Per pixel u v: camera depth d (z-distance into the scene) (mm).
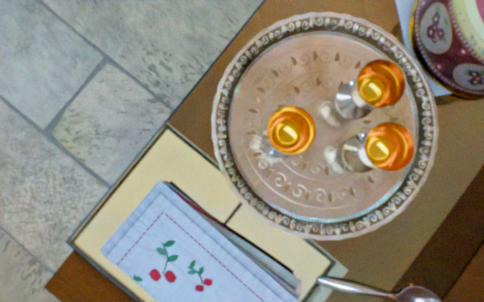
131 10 1067
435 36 498
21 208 1029
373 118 543
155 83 1055
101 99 1050
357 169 534
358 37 545
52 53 1056
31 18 1061
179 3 1070
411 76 537
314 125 450
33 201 1031
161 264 480
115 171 1039
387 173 538
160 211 482
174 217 481
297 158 538
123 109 1049
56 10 1064
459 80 512
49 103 1047
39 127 1045
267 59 546
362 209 534
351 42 549
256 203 521
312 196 535
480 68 472
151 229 481
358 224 521
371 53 548
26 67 1053
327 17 537
